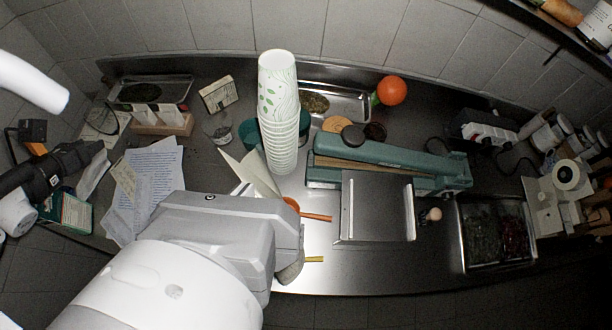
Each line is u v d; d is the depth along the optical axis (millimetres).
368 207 467
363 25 537
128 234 455
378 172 515
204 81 712
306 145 626
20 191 211
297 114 388
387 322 1137
